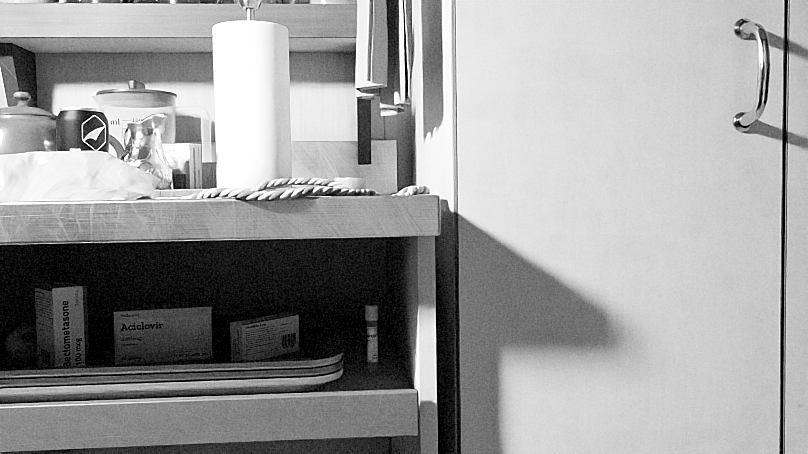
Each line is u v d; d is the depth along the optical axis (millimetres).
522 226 791
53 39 1138
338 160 1264
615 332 804
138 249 1272
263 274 1289
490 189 786
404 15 845
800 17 800
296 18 1138
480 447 800
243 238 690
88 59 1251
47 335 833
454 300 810
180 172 1051
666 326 807
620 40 788
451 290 825
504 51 780
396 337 1108
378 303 1306
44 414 715
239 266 1286
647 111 794
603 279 800
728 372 815
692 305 808
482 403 797
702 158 800
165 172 952
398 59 861
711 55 795
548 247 794
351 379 880
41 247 1190
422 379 757
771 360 817
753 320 814
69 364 830
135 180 802
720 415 817
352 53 1280
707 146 800
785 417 822
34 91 1236
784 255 814
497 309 793
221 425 727
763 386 818
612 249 799
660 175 798
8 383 771
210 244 1280
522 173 788
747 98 801
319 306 1299
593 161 792
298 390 813
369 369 927
